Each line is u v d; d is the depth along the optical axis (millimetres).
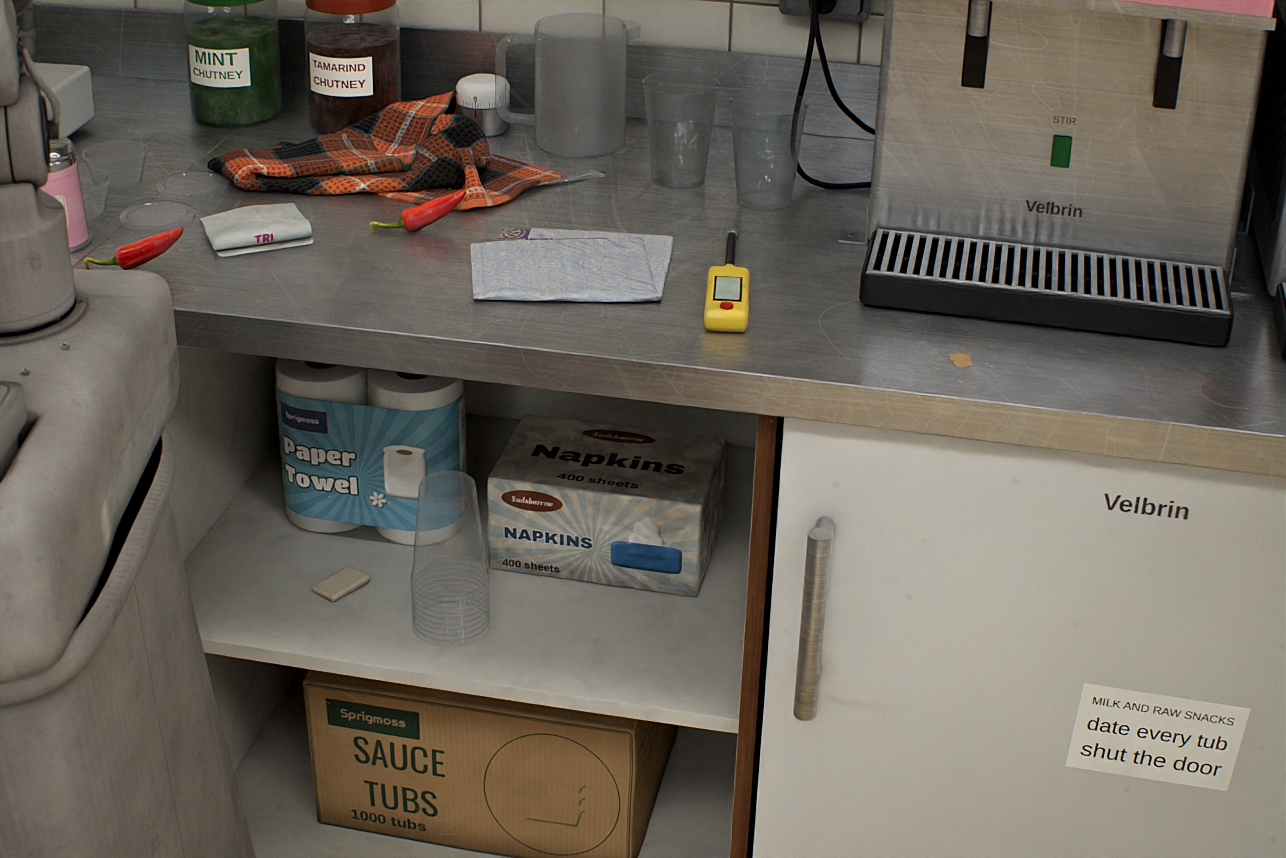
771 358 1676
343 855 2240
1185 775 1785
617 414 2425
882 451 1691
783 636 1806
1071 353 1701
